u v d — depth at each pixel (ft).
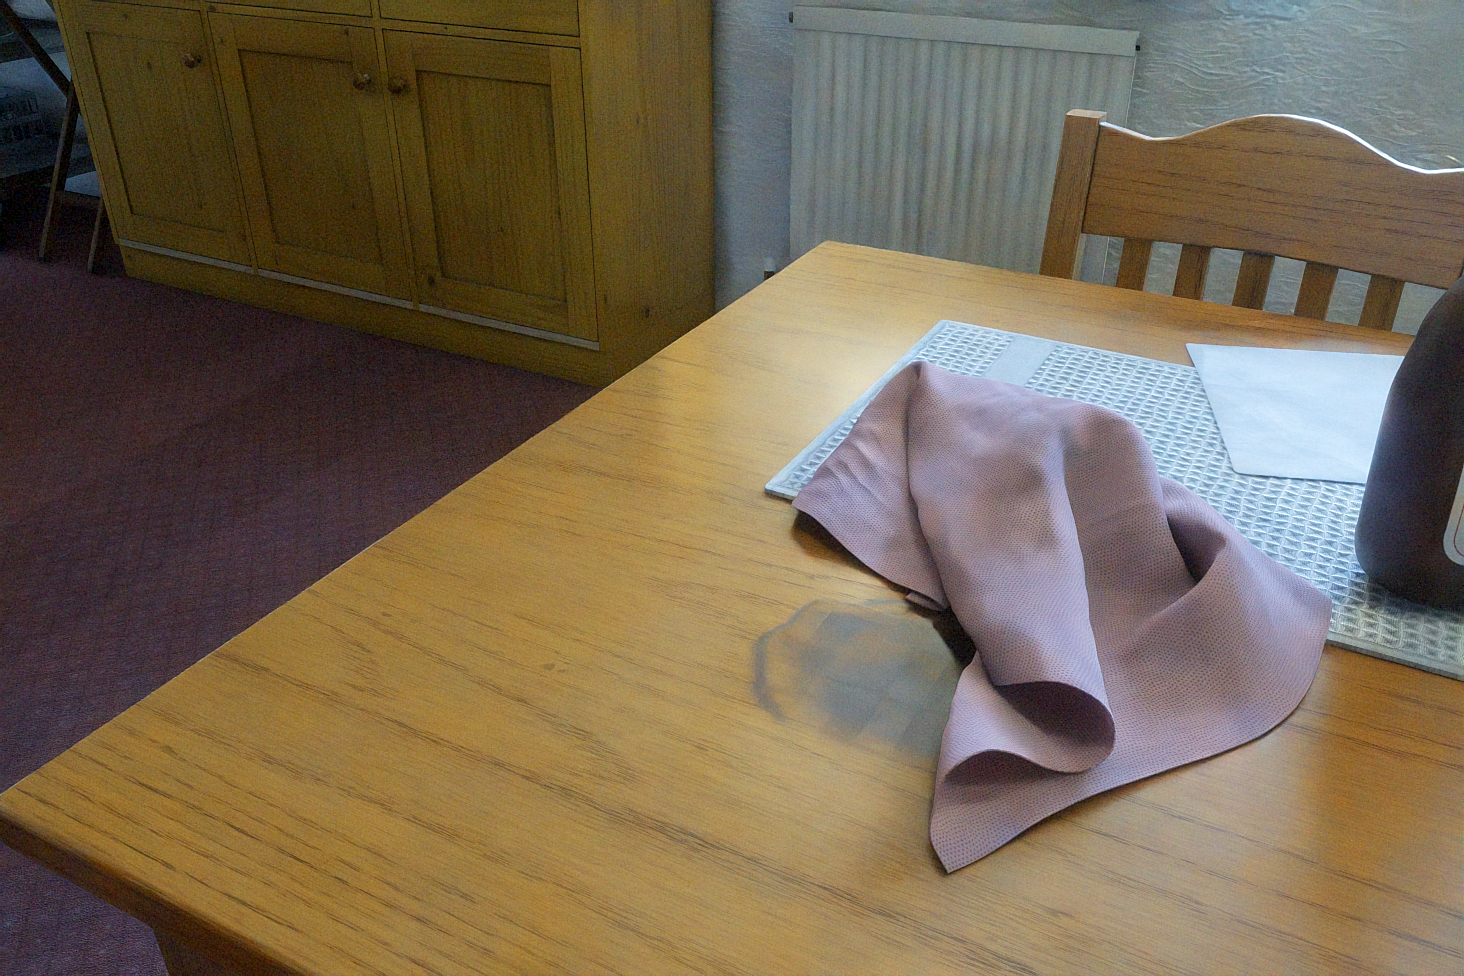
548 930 1.433
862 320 3.062
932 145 7.867
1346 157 3.210
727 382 2.749
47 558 6.663
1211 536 1.925
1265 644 1.823
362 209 8.834
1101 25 7.305
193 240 9.848
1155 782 1.638
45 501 7.197
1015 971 1.379
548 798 1.620
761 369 2.809
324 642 1.920
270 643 1.919
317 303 9.512
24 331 9.473
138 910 1.527
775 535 2.186
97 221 10.500
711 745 1.708
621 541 2.172
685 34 8.212
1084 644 1.762
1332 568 2.064
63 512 7.086
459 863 1.523
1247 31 6.947
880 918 1.445
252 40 8.601
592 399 2.677
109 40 9.342
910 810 1.597
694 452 2.460
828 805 1.605
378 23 8.002
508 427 7.991
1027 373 2.757
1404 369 1.863
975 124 7.692
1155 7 7.125
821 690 1.807
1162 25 7.148
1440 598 1.916
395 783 1.647
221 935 1.442
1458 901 1.461
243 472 7.487
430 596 2.028
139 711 1.779
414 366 8.843
